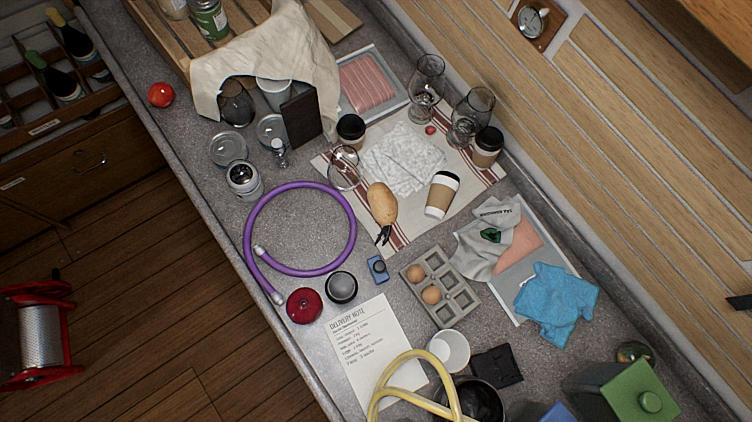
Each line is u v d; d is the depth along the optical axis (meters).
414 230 0.987
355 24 1.143
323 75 1.017
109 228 1.852
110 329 1.726
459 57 0.967
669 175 0.680
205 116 0.995
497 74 0.891
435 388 0.887
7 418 1.602
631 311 0.936
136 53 1.079
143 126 1.583
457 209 1.011
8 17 1.342
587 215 0.898
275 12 0.947
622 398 0.741
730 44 0.365
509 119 0.939
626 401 0.740
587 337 0.944
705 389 0.875
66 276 1.776
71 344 1.698
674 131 0.632
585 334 0.946
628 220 0.808
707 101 0.570
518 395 0.895
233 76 0.989
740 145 0.566
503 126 0.978
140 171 1.788
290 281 0.932
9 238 1.644
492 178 1.044
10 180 1.418
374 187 0.953
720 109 0.562
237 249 0.944
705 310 0.772
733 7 0.349
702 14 0.371
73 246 1.816
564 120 0.804
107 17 1.106
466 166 1.050
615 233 0.858
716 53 0.530
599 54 0.666
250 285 0.894
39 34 1.440
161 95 0.989
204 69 0.895
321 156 1.026
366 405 0.864
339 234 0.973
